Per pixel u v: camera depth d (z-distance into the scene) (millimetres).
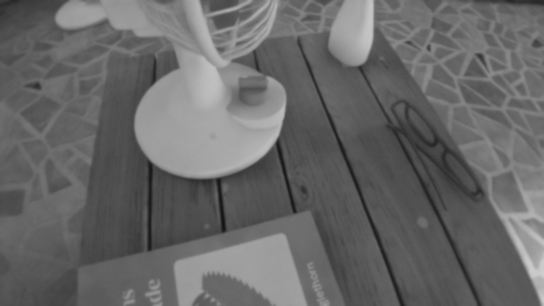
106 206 282
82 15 1416
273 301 219
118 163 310
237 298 219
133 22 221
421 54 1316
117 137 329
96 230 268
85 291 217
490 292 239
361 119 349
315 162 314
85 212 278
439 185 300
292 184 299
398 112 356
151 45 1320
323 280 228
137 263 232
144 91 370
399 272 251
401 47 1338
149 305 214
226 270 231
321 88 378
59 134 1030
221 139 299
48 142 1009
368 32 362
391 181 303
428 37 1395
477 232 271
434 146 310
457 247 264
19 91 1158
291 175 305
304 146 326
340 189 297
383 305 236
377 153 322
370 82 387
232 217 278
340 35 379
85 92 1151
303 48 424
